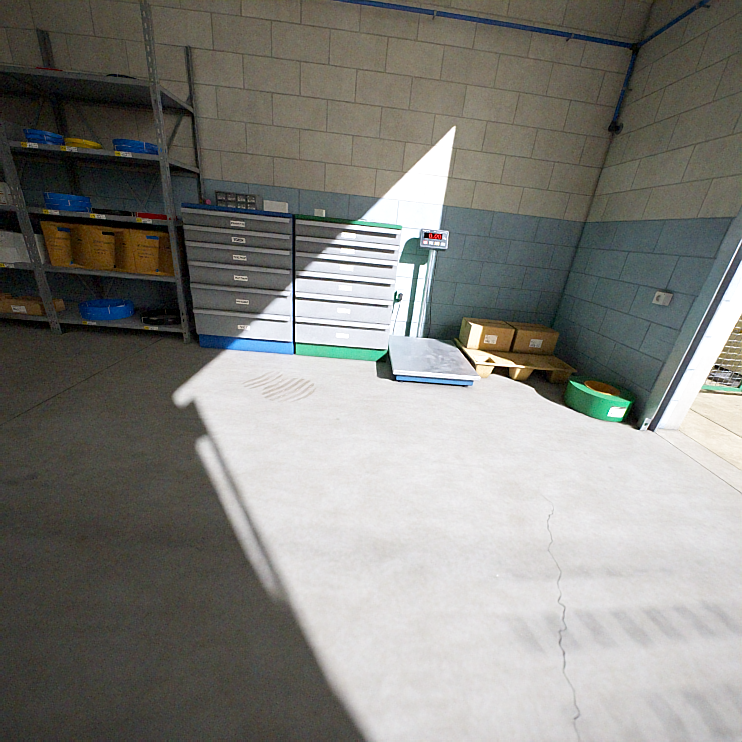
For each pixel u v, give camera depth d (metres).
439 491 1.294
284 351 2.483
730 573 1.062
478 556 1.039
